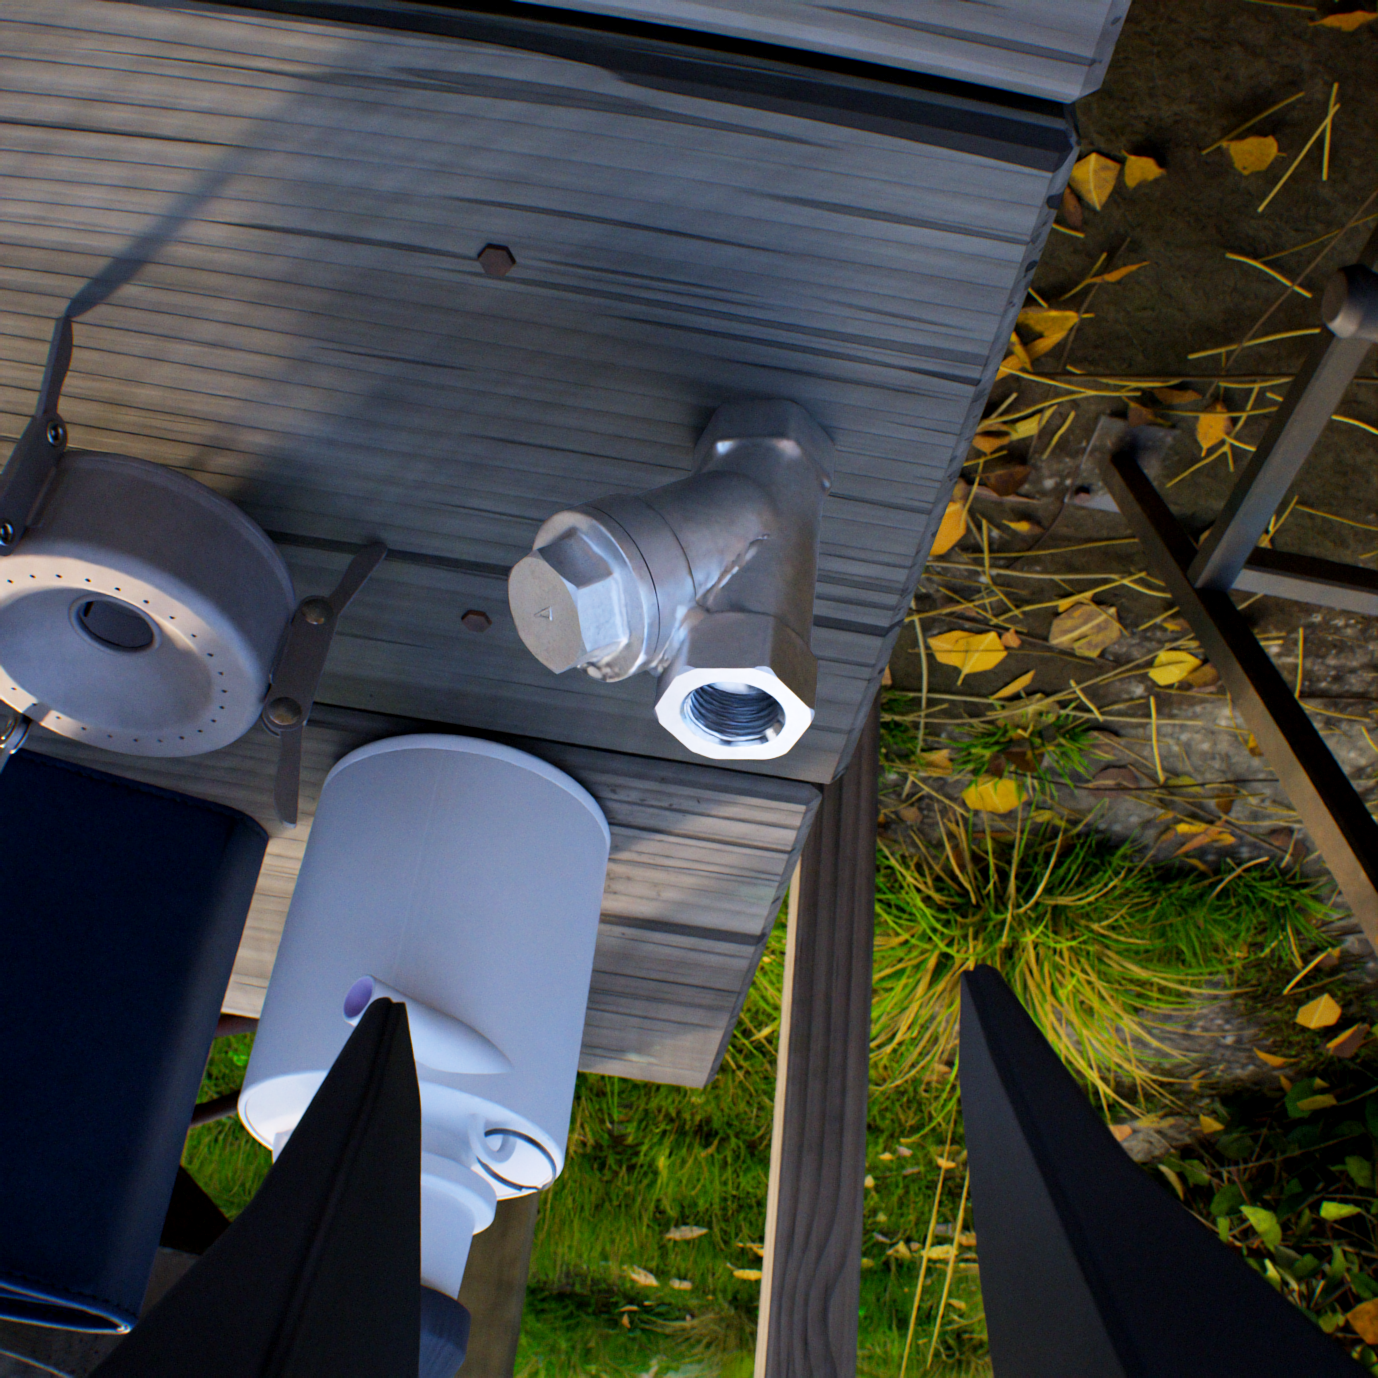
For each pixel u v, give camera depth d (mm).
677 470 306
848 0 225
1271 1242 2218
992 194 249
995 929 1980
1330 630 1524
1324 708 1621
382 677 369
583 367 288
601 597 251
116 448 315
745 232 260
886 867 1939
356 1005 322
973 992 129
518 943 354
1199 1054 2075
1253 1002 2140
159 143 255
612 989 485
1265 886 1854
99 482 279
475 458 309
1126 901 1867
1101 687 1631
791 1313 823
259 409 303
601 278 271
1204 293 1224
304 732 390
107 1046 372
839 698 359
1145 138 1119
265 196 262
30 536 271
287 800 290
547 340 283
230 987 513
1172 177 1142
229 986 512
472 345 286
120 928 391
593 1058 527
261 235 269
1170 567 1161
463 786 370
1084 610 1533
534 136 249
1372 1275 2166
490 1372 462
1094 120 1112
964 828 1863
